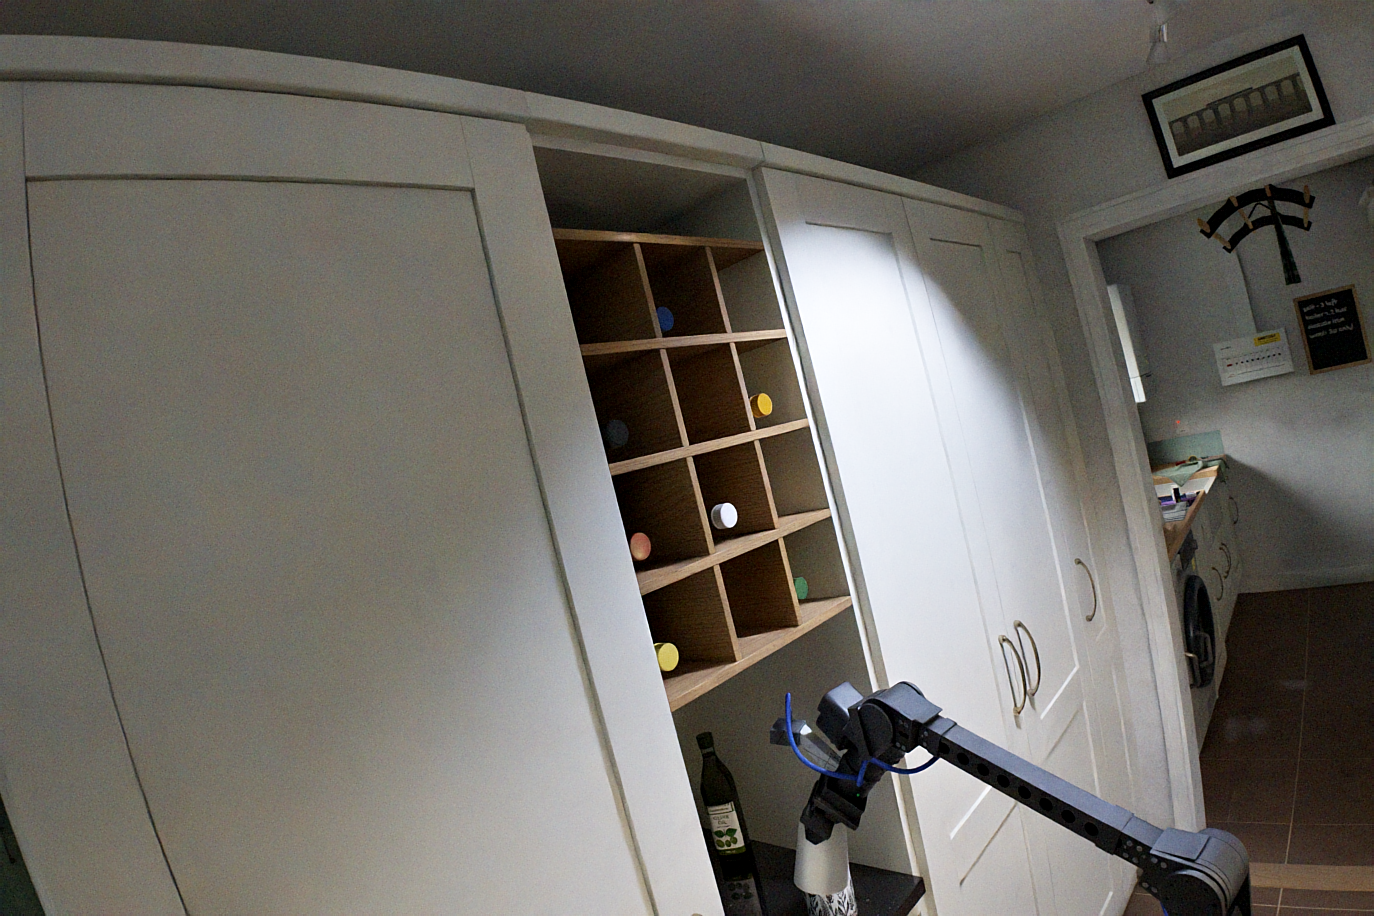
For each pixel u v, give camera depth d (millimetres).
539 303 803
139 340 526
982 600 1440
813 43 1345
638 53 1245
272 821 534
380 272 684
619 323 996
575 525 787
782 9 1203
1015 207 2089
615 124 918
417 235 718
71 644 454
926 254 1534
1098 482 2064
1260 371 3874
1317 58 1469
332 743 580
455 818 642
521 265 794
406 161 713
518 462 759
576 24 1112
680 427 955
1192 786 1970
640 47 1227
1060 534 1828
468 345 740
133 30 797
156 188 547
